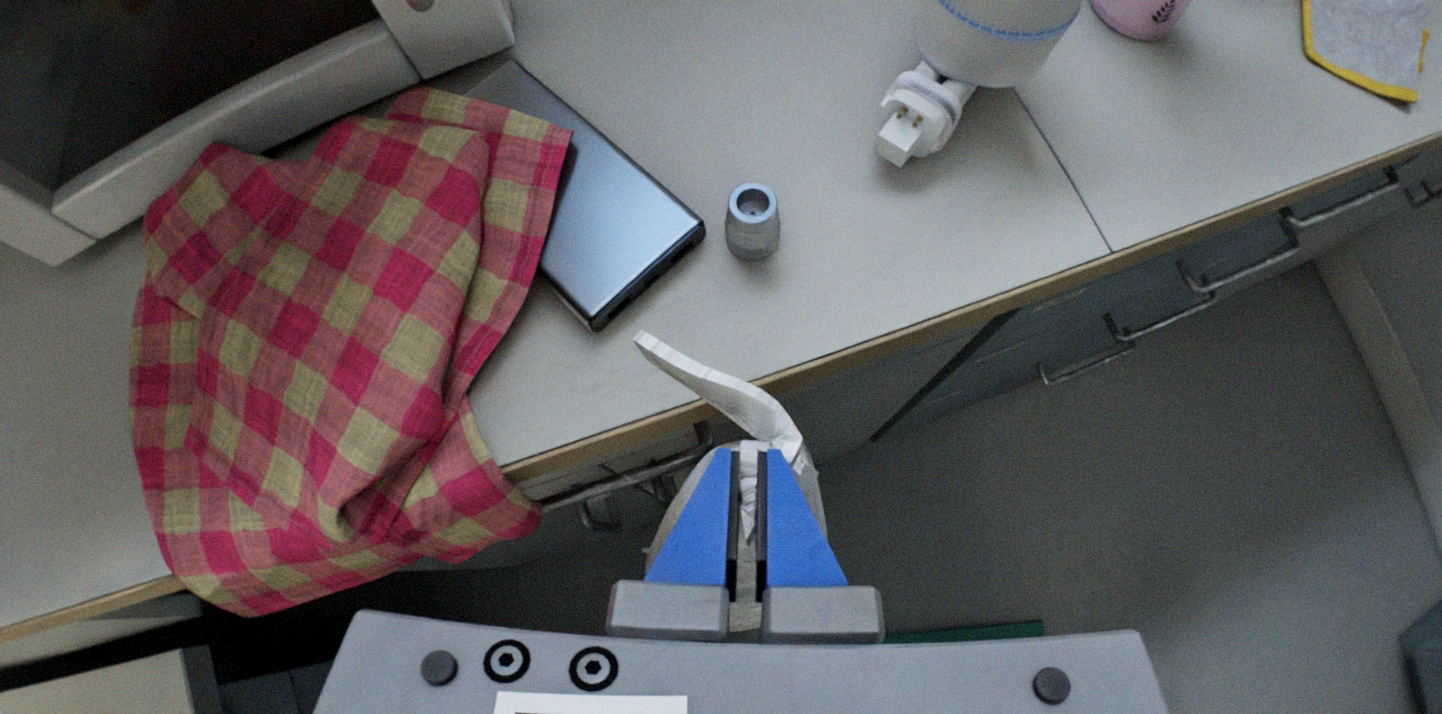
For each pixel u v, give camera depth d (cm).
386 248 25.6
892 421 89.7
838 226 28.7
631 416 26.7
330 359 25.3
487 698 9.0
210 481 26.5
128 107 30.6
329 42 27.8
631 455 47.1
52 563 26.0
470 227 26.5
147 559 25.9
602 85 31.9
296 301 25.9
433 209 25.9
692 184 29.8
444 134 26.4
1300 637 97.5
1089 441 112.5
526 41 33.2
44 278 31.5
